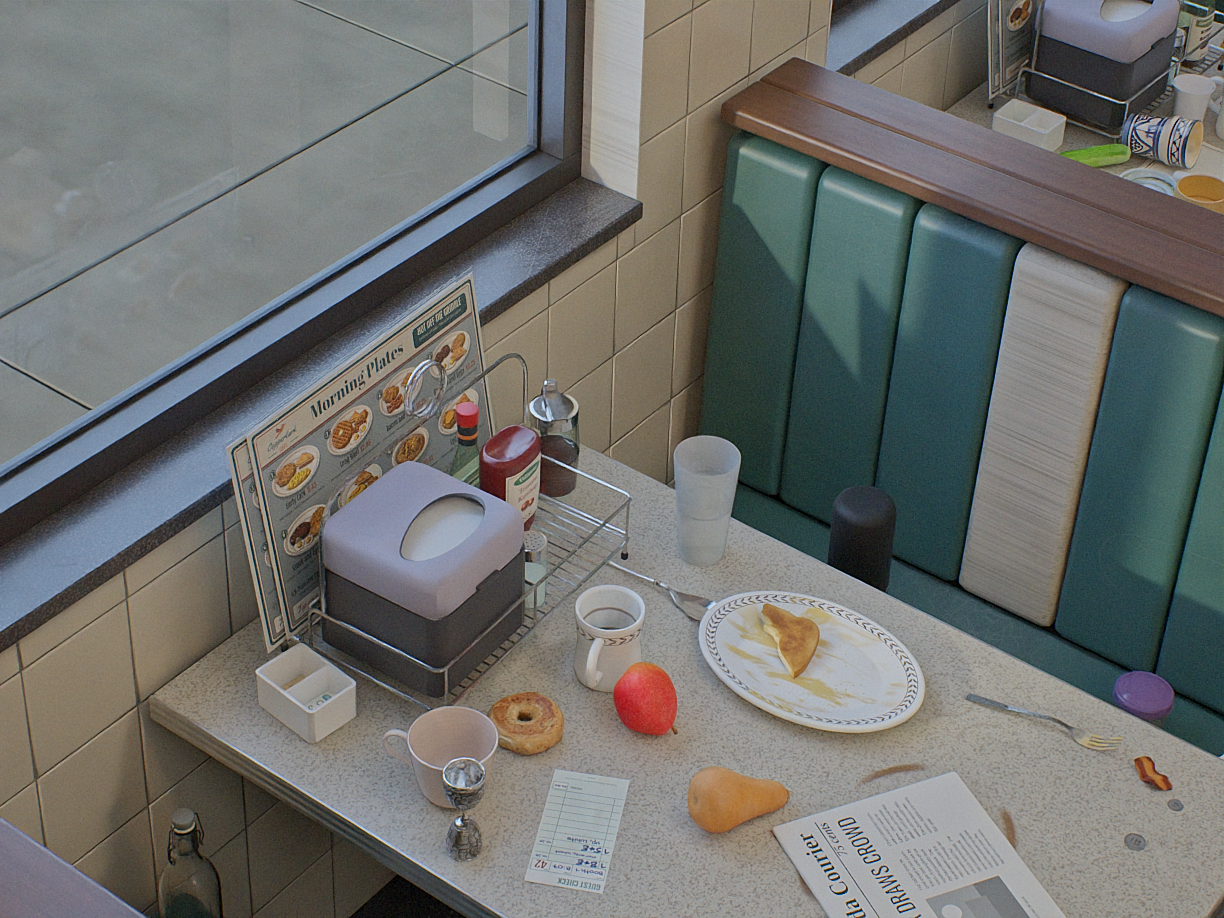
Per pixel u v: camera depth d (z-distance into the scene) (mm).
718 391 3524
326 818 2607
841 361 3357
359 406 2772
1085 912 2513
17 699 2581
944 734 2725
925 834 2586
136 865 2875
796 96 3317
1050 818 2623
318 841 3200
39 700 2612
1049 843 2592
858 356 3334
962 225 3155
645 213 3305
